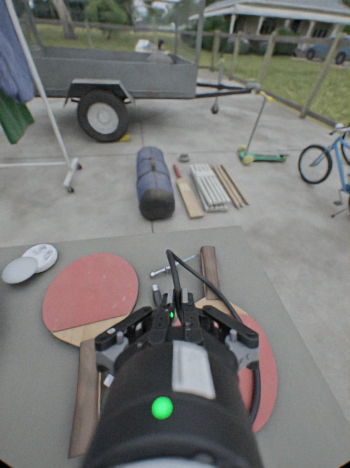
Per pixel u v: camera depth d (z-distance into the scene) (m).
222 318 0.167
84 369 0.241
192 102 4.204
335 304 1.120
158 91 2.330
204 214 1.619
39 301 0.319
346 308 1.107
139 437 0.063
